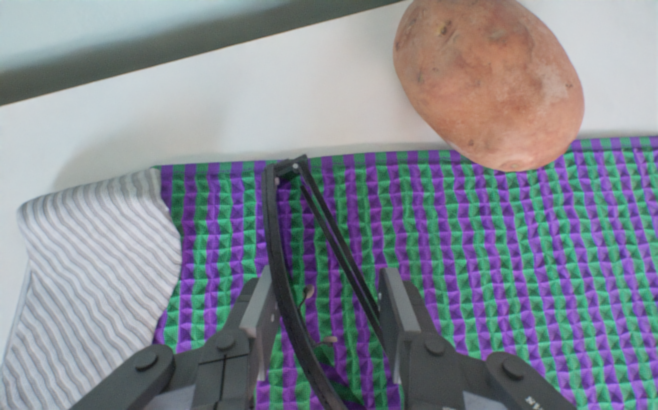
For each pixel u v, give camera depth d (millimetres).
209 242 149
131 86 166
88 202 128
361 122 168
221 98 167
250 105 167
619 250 157
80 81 223
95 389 65
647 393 144
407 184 159
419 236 154
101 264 134
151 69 169
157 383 68
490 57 118
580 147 168
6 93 211
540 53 117
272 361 139
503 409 68
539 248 156
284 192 156
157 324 140
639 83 181
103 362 130
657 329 150
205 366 71
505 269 153
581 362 145
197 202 152
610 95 179
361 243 152
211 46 233
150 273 136
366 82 173
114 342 132
